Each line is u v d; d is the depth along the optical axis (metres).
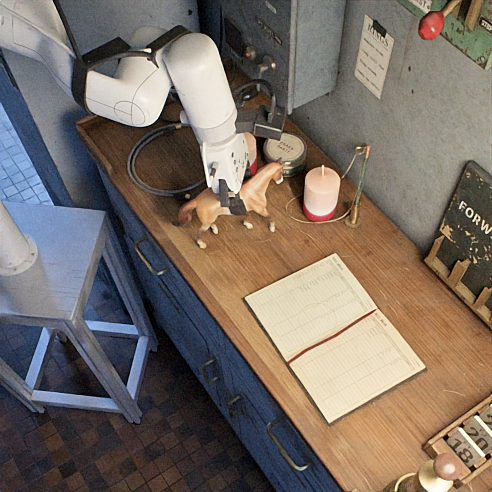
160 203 1.115
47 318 1.204
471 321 1.004
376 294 1.027
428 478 0.704
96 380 1.923
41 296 1.224
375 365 0.950
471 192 0.861
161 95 0.737
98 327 1.858
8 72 1.159
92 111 0.752
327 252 1.068
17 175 2.336
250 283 1.033
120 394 1.598
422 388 0.944
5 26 0.702
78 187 1.467
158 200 1.119
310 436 0.902
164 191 1.123
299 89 0.978
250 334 0.985
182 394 1.905
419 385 0.946
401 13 0.809
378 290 1.031
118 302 2.023
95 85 0.704
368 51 0.909
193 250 1.065
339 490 0.968
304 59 0.930
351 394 0.926
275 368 0.956
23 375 1.927
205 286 1.028
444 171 0.909
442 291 1.032
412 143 0.939
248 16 0.946
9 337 1.993
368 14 0.866
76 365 1.948
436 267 1.013
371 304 1.009
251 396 1.198
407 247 1.076
